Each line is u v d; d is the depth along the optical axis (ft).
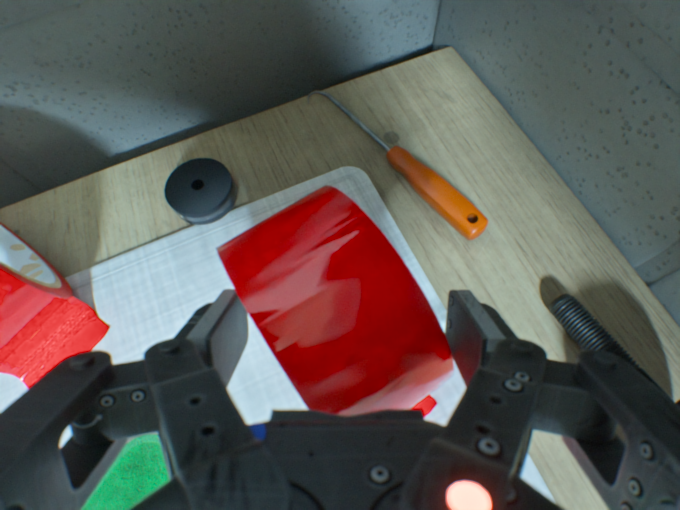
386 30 1.025
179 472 0.181
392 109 0.939
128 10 0.719
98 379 0.285
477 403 0.236
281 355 0.381
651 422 0.241
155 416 0.310
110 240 0.801
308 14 0.890
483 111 0.935
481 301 0.741
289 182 0.855
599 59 0.666
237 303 0.427
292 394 0.665
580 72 0.712
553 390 0.306
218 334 0.364
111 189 0.853
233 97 0.993
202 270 0.761
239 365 0.686
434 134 0.907
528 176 0.857
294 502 0.189
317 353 0.388
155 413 0.309
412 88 0.967
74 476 0.271
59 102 0.804
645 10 0.562
